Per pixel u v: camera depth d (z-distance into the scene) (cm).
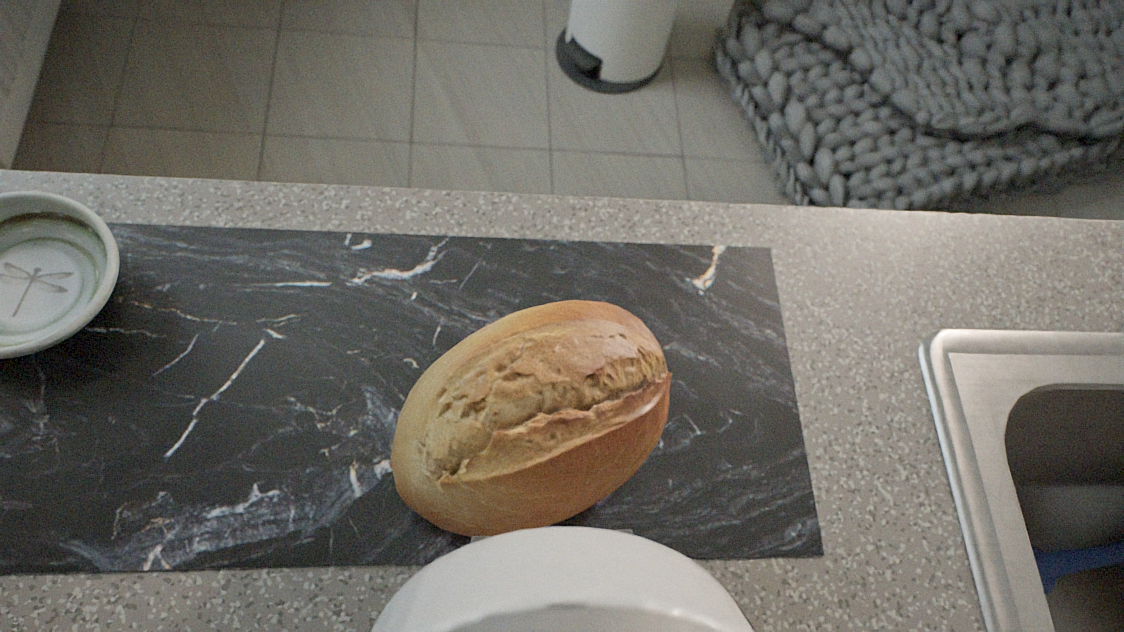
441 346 36.0
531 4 172.8
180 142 145.8
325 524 32.0
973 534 35.6
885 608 34.0
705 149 162.8
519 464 26.7
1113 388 40.4
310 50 159.0
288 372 34.5
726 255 40.3
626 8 146.6
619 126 162.1
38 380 32.8
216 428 33.0
